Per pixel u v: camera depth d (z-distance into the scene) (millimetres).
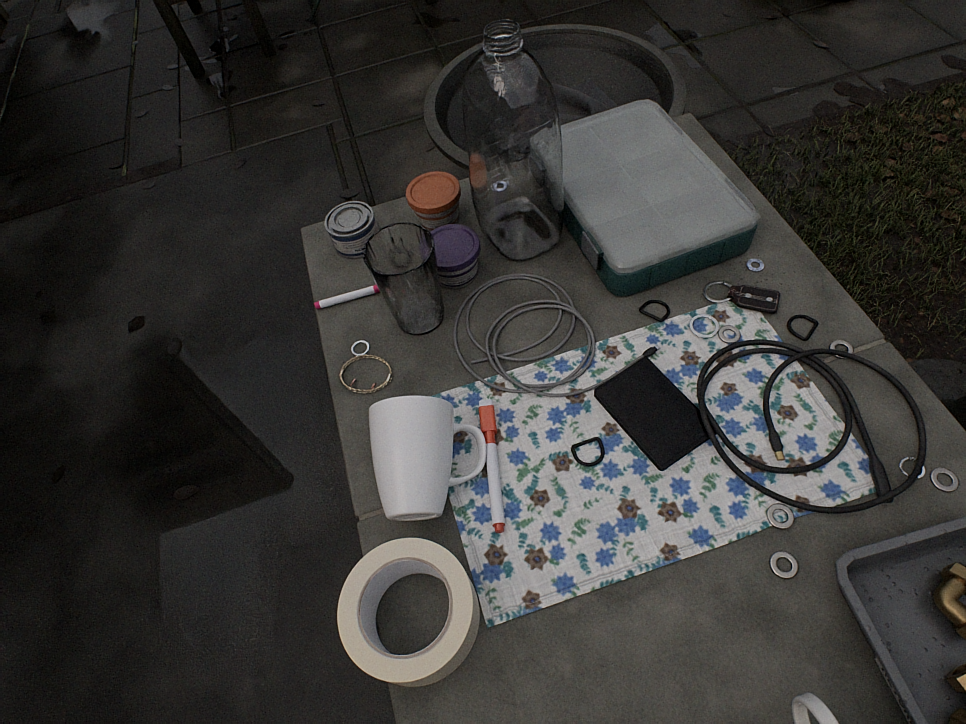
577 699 493
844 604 508
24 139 2543
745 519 555
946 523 504
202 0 3066
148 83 2673
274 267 1942
